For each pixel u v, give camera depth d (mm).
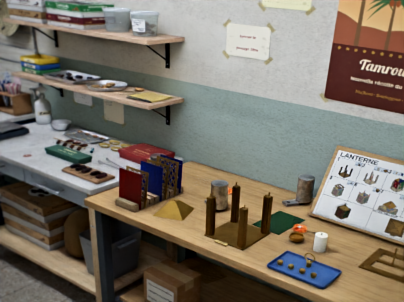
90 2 2465
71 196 2275
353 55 1857
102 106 2771
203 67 2277
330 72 1932
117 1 2438
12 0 2545
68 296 2699
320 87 1981
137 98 2322
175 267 2264
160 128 2570
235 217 1899
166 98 2355
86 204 2052
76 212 2680
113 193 2112
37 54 2828
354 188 1936
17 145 2595
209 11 2155
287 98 2083
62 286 2779
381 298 1515
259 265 1652
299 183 2060
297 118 2089
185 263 2627
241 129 2275
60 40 2780
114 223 2670
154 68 2450
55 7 2386
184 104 2419
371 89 1862
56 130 2854
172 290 2147
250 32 2072
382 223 1861
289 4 1932
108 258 2189
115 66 2602
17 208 2819
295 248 1765
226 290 2424
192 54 2287
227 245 1758
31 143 2634
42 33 2848
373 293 1537
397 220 1837
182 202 1973
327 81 1952
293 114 2093
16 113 2947
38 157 2453
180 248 2807
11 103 3202
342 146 1993
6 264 2952
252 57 2108
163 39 2181
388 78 1812
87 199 2047
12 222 2901
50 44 2841
